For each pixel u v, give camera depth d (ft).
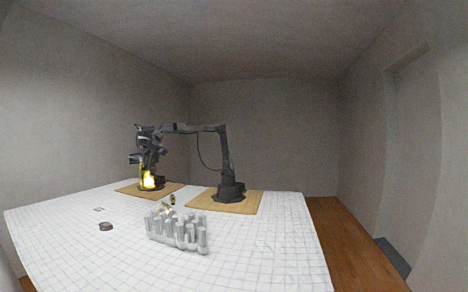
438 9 1.424
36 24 2.297
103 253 1.397
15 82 2.163
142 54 7.647
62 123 4.209
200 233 1.691
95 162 5.699
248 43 7.309
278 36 6.556
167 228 1.817
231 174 3.435
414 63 3.632
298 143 11.876
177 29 5.898
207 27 5.950
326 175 11.440
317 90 11.458
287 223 2.468
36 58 2.760
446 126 2.197
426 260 2.029
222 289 1.207
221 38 6.854
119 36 5.593
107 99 6.239
